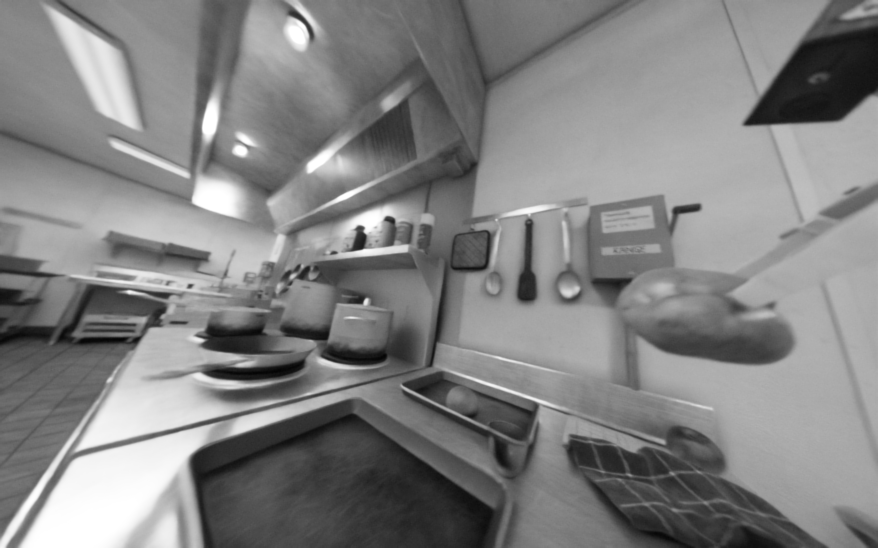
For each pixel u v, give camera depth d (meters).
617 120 0.685
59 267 2.494
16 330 2.036
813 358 0.364
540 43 0.938
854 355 0.341
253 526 0.167
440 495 0.226
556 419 0.469
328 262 1.120
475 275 0.846
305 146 1.778
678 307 0.113
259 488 0.201
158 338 0.612
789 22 0.502
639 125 0.642
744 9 0.563
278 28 0.986
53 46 1.214
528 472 0.284
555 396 0.546
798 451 0.348
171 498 0.179
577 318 0.600
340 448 0.277
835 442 0.331
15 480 0.827
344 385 0.493
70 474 0.182
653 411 0.437
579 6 0.809
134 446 0.225
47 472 0.328
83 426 0.436
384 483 0.231
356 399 0.389
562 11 0.829
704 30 0.607
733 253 0.457
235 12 0.787
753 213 0.455
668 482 0.285
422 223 0.867
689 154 0.550
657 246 0.475
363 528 0.180
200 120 0.964
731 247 0.461
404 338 0.870
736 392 0.404
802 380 0.365
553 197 0.743
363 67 1.113
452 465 0.262
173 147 2.070
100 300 2.740
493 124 1.029
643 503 0.231
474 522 0.200
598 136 0.708
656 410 0.435
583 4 0.802
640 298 0.140
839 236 0.083
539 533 0.199
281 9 0.915
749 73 0.521
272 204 2.550
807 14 0.486
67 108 1.714
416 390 0.527
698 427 0.396
